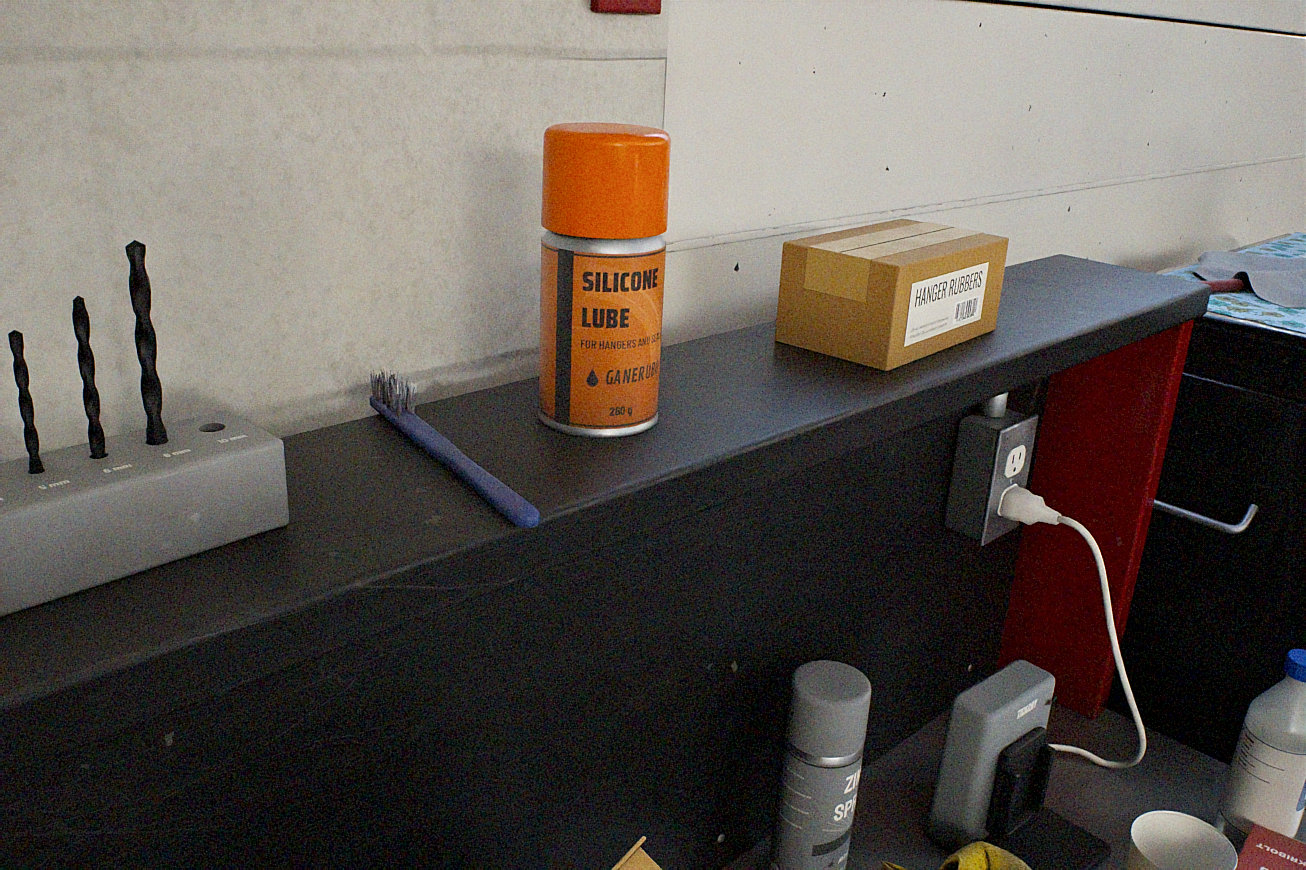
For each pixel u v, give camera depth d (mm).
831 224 1033
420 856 690
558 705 741
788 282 754
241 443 453
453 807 698
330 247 650
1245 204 1831
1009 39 1162
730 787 926
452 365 737
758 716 924
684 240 902
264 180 609
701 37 851
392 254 681
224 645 400
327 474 526
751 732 924
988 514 1016
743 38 883
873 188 1065
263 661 414
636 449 575
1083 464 1134
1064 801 1062
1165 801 1066
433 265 704
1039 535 1188
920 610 1080
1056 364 830
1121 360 1081
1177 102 1516
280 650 418
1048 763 988
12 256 529
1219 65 1588
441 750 677
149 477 420
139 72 546
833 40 962
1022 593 1218
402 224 680
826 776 870
